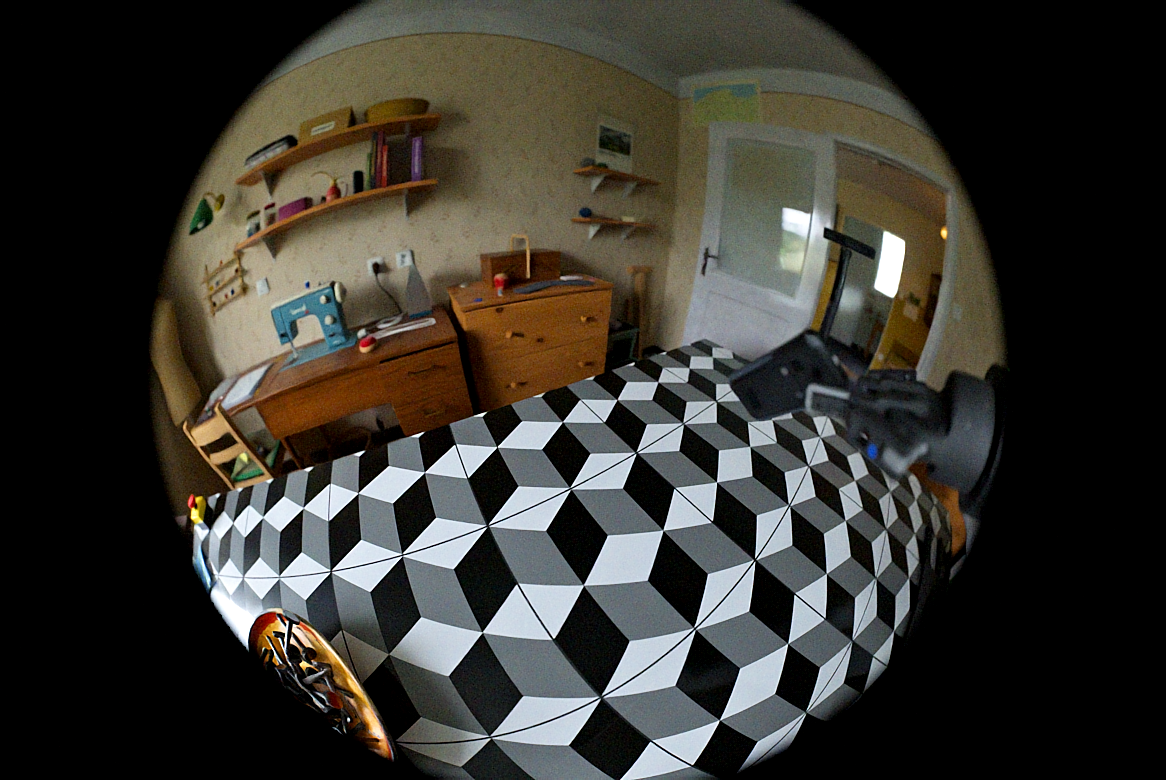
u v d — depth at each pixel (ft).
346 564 0.720
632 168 4.632
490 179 3.432
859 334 10.171
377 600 0.635
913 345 4.526
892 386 0.310
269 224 1.377
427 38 1.137
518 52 2.106
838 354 9.517
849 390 0.442
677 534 1.094
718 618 0.687
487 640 0.628
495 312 3.245
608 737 0.248
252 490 0.726
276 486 0.878
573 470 1.449
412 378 2.761
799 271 3.694
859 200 4.895
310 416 2.096
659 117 4.151
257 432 2.086
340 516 0.934
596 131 3.789
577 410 1.907
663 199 5.488
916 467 1.550
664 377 2.329
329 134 1.254
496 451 1.535
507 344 3.566
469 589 0.817
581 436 1.686
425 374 2.842
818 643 0.355
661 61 2.951
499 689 0.437
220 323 1.307
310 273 2.416
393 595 0.688
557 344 4.055
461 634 0.627
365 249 2.864
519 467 1.445
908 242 3.456
